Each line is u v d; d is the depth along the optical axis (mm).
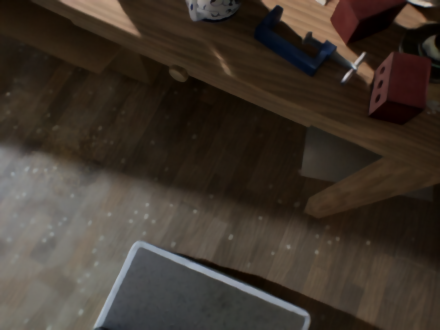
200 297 928
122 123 1245
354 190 736
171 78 1304
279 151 1228
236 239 1133
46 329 1043
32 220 1135
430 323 1076
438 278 1115
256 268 1108
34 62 1308
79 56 941
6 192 1161
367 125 442
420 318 1079
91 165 1195
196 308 920
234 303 926
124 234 1129
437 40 448
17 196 1157
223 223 1148
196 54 467
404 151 434
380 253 1132
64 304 1063
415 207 1180
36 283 1079
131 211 1152
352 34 451
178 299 925
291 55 448
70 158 1201
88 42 972
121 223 1140
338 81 460
